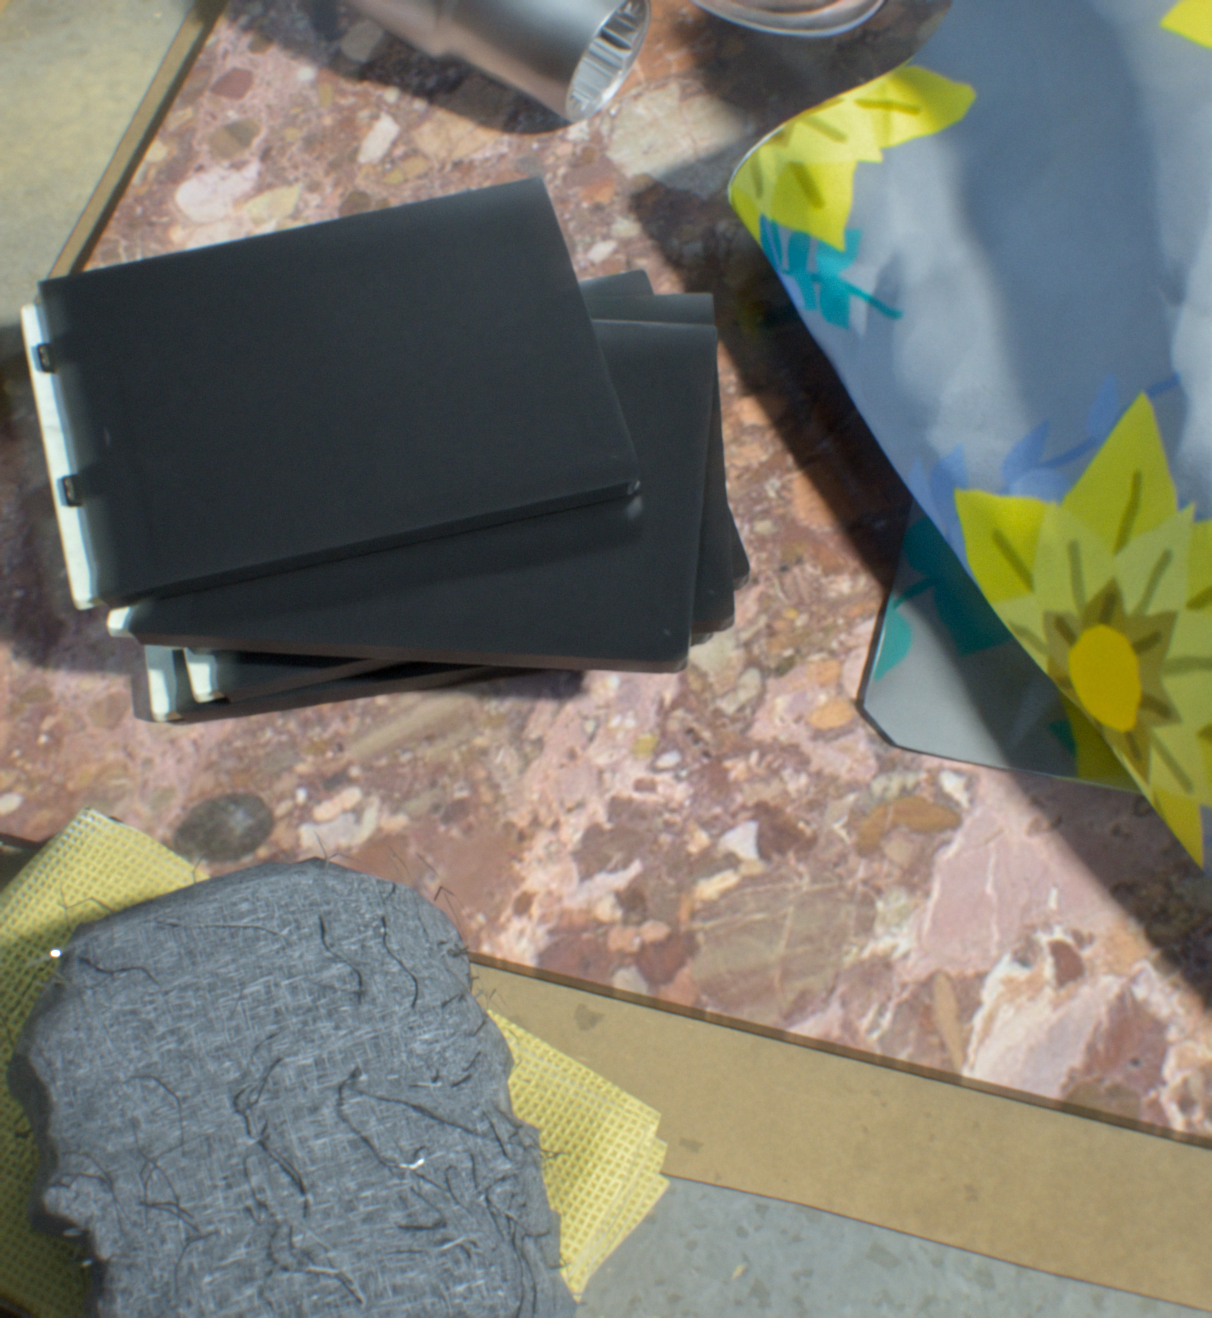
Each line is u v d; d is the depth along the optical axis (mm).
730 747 418
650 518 419
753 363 459
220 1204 340
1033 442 417
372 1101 347
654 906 403
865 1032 391
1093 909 401
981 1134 386
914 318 434
